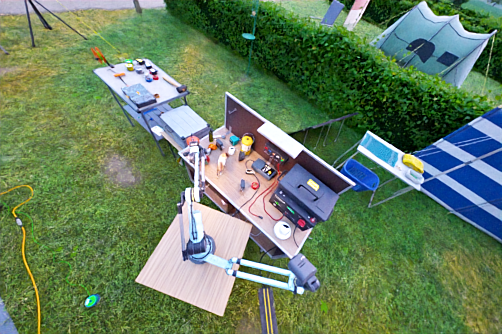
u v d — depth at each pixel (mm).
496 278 1949
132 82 1507
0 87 2028
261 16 2710
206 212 1034
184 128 1418
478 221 2170
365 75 2371
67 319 1121
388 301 1571
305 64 2796
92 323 1133
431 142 2321
